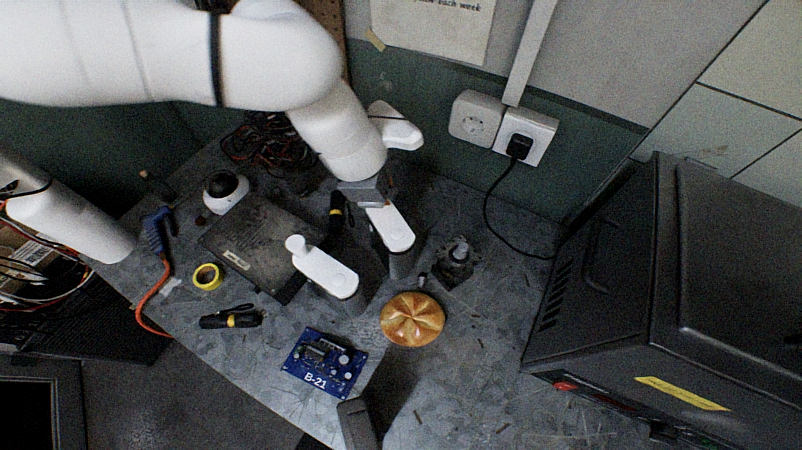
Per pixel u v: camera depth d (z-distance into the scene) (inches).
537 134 17.89
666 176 12.22
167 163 46.62
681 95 13.37
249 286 21.50
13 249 23.15
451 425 16.94
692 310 8.38
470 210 25.91
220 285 21.42
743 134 13.07
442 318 19.53
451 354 19.39
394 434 16.60
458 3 15.03
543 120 17.82
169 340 47.25
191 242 23.33
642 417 14.62
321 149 11.55
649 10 11.45
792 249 9.77
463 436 16.60
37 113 28.74
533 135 18.09
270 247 20.44
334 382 17.91
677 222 10.79
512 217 25.65
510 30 15.10
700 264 9.31
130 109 37.64
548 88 16.77
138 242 23.12
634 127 15.89
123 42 5.18
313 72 7.38
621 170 18.41
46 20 4.40
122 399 42.50
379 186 14.86
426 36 17.51
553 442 16.36
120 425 40.42
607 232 15.34
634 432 16.56
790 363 7.43
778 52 10.17
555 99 17.05
